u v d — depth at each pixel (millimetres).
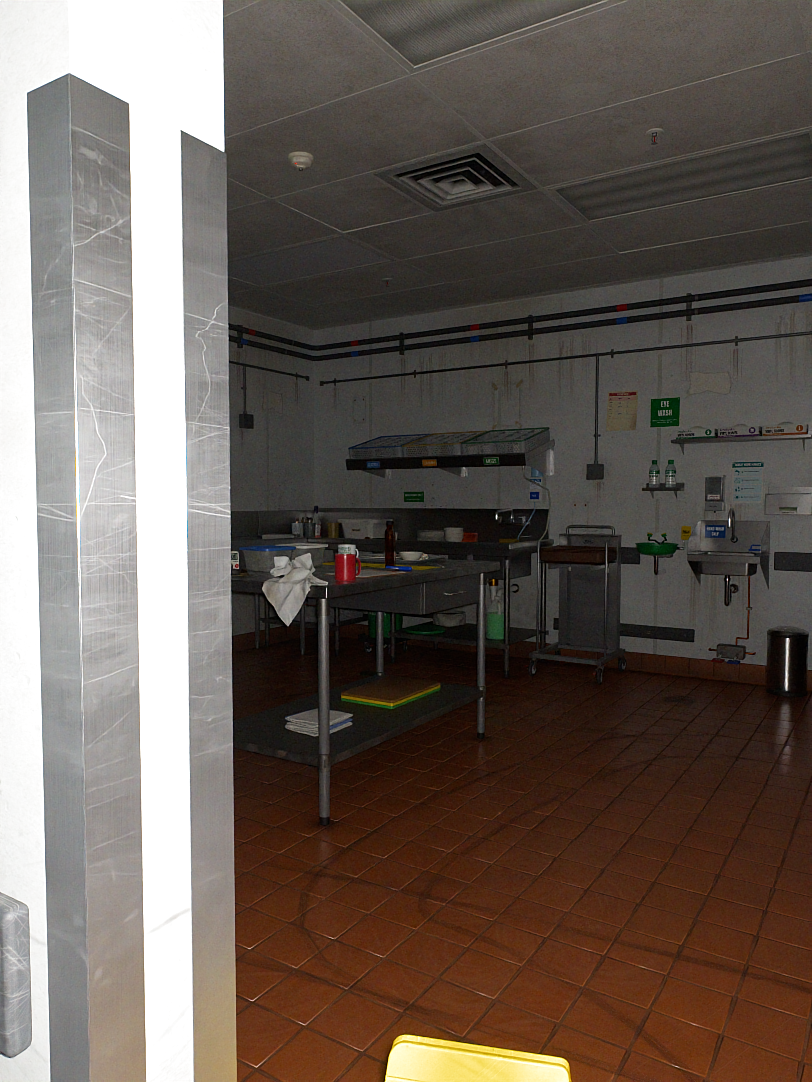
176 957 666
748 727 4229
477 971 2025
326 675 2901
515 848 2745
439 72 2846
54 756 603
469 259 5036
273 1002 1900
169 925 659
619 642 5626
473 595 3856
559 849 2738
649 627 5578
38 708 614
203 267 667
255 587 2988
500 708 4615
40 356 590
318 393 7097
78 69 565
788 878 2527
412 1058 873
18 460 613
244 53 2727
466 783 3382
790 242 4705
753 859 2661
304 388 7012
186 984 676
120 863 613
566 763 3646
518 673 5566
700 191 3940
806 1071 1669
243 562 5623
